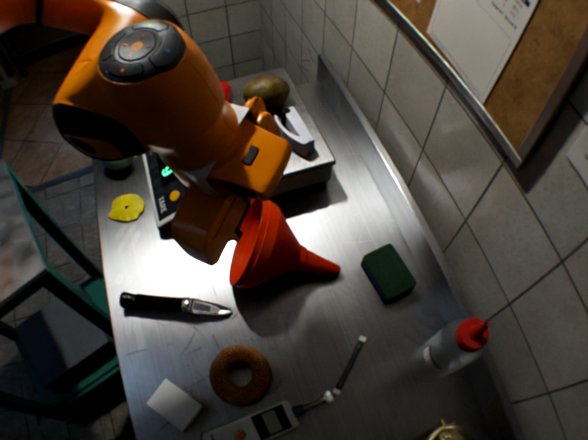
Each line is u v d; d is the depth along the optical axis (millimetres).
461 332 498
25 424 1416
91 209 1903
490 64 433
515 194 482
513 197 488
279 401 664
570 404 437
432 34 524
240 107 406
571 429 436
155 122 319
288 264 698
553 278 444
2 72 2295
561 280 429
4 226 805
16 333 1373
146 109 305
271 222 656
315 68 1098
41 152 2100
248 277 659
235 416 653
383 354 696
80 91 325
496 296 585
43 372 1220
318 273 749
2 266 758
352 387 671
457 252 674
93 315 993
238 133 399
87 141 355
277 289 759
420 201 759
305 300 748
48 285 794
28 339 1274
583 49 286
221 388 644
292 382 679
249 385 649
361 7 716
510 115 433
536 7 324
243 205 521
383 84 751
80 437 1404
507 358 585
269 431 618
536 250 467
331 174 876
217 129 367
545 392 493
